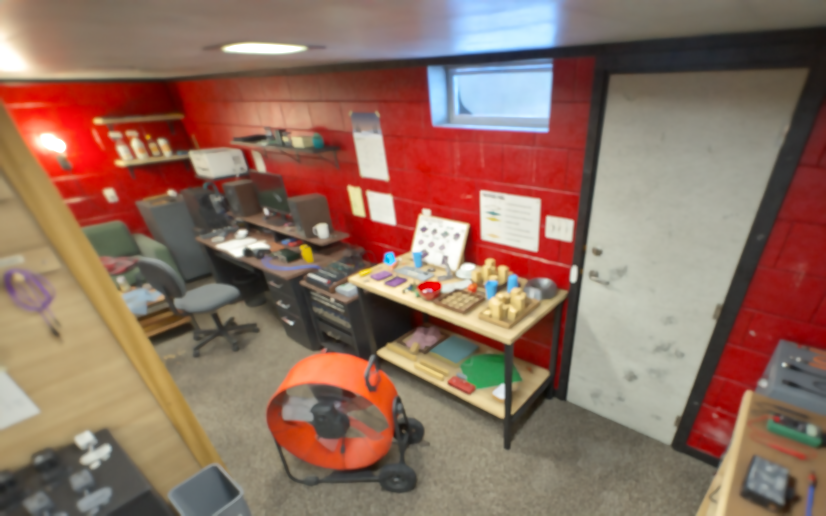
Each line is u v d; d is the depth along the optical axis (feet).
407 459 7.719
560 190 6.743
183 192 12.300
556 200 6.874
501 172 7.278
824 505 3.532
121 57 5.782
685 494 6.944
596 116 5.812
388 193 9.408
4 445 4.578
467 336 10.113
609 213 6.416
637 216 6.171
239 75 10.805
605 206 6.403
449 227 8.490
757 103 4.720
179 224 14.074
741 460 3.968
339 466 7.170
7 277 4.066
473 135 7.273
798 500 3.579
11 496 4.353
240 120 11.888
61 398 4.854
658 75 5.177
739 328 6.027
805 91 4.432
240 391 9.569
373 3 2.511
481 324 6.581
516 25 3.576
